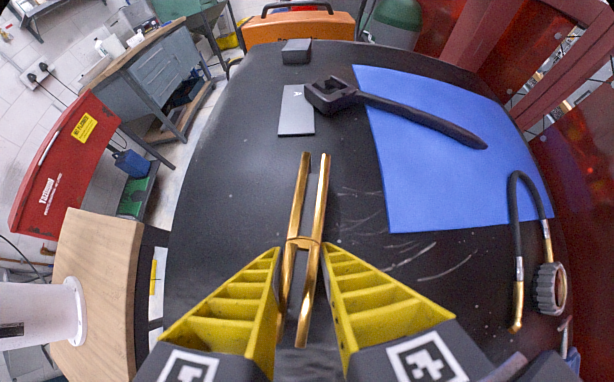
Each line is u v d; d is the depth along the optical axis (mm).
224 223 138
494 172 145
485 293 101
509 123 185
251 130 176
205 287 118
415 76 215
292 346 101
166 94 907
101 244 140
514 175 128
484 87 238
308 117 174
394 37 399
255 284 74
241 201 145
